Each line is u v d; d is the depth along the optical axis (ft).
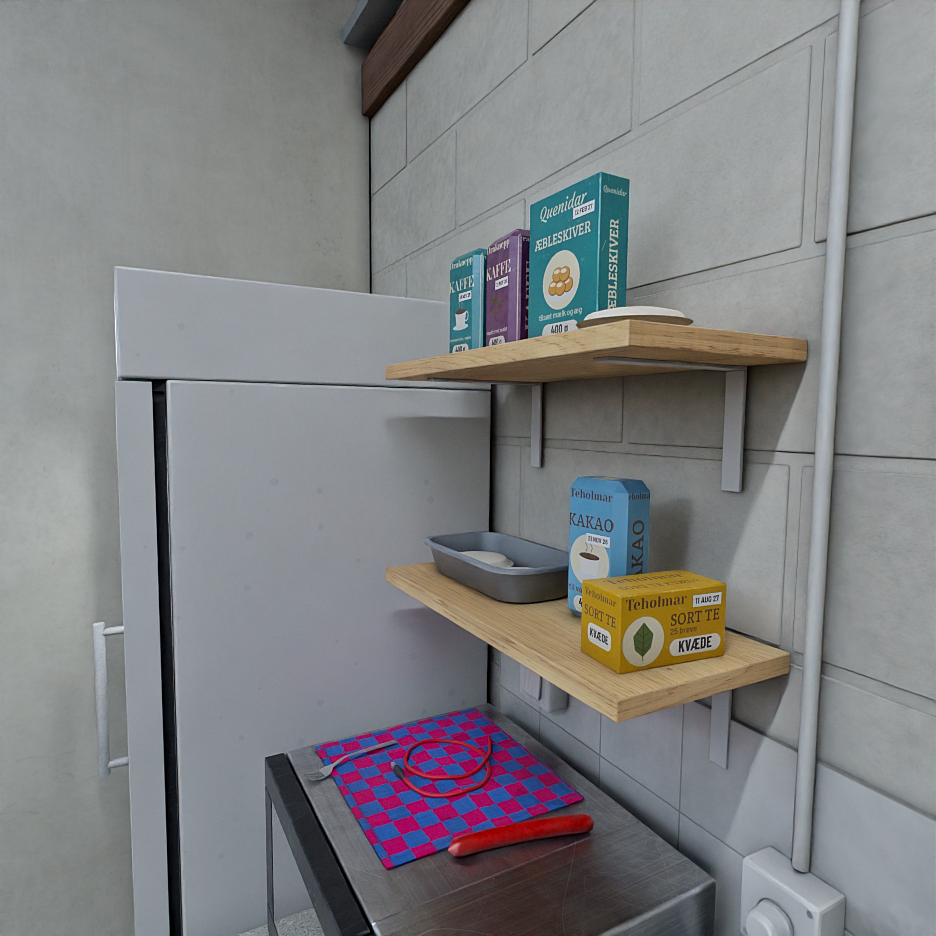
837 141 1.883
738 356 1.920
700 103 2.425
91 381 4.643
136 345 2.846
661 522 2.660
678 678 1.915
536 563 3.090
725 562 2.382
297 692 3.329
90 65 4.489
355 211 5.483
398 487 3.513
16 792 4.619
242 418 3.088
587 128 2.993
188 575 3.026
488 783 2.822
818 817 2.064
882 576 1.889
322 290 3.227
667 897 2.167
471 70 3.930
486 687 3.903
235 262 5.051
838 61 1.877
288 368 3.175
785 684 2.180
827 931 1.946
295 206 5.239
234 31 4.916
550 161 3.254
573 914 2.089
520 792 2.757
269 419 3.150
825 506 1.964
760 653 2.129
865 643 1.939
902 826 1.839
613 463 2.908
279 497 3.204
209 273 4.966
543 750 3.124
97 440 4.690
